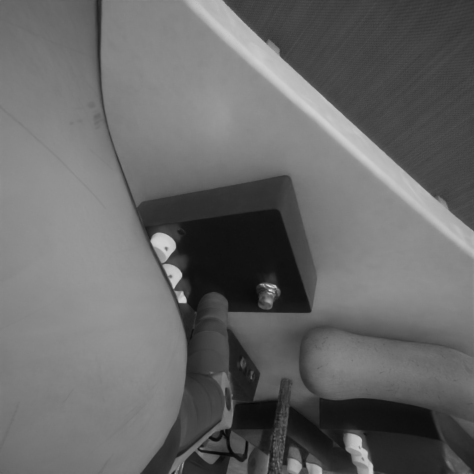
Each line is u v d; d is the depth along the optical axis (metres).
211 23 0.146
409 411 0.293
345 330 0.272
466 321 0.226
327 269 0.229
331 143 0.167
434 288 0.214
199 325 0.125
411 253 0.200
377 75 0.772
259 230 0.172
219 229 0.180
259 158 0.184
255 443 0.437
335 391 0.232
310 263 0.213
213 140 0.184
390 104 0.806
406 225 0.187
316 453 0.404
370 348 0.236
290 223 0.174
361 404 0.325
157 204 0.215
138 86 0.175
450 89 0.759
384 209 0.184
